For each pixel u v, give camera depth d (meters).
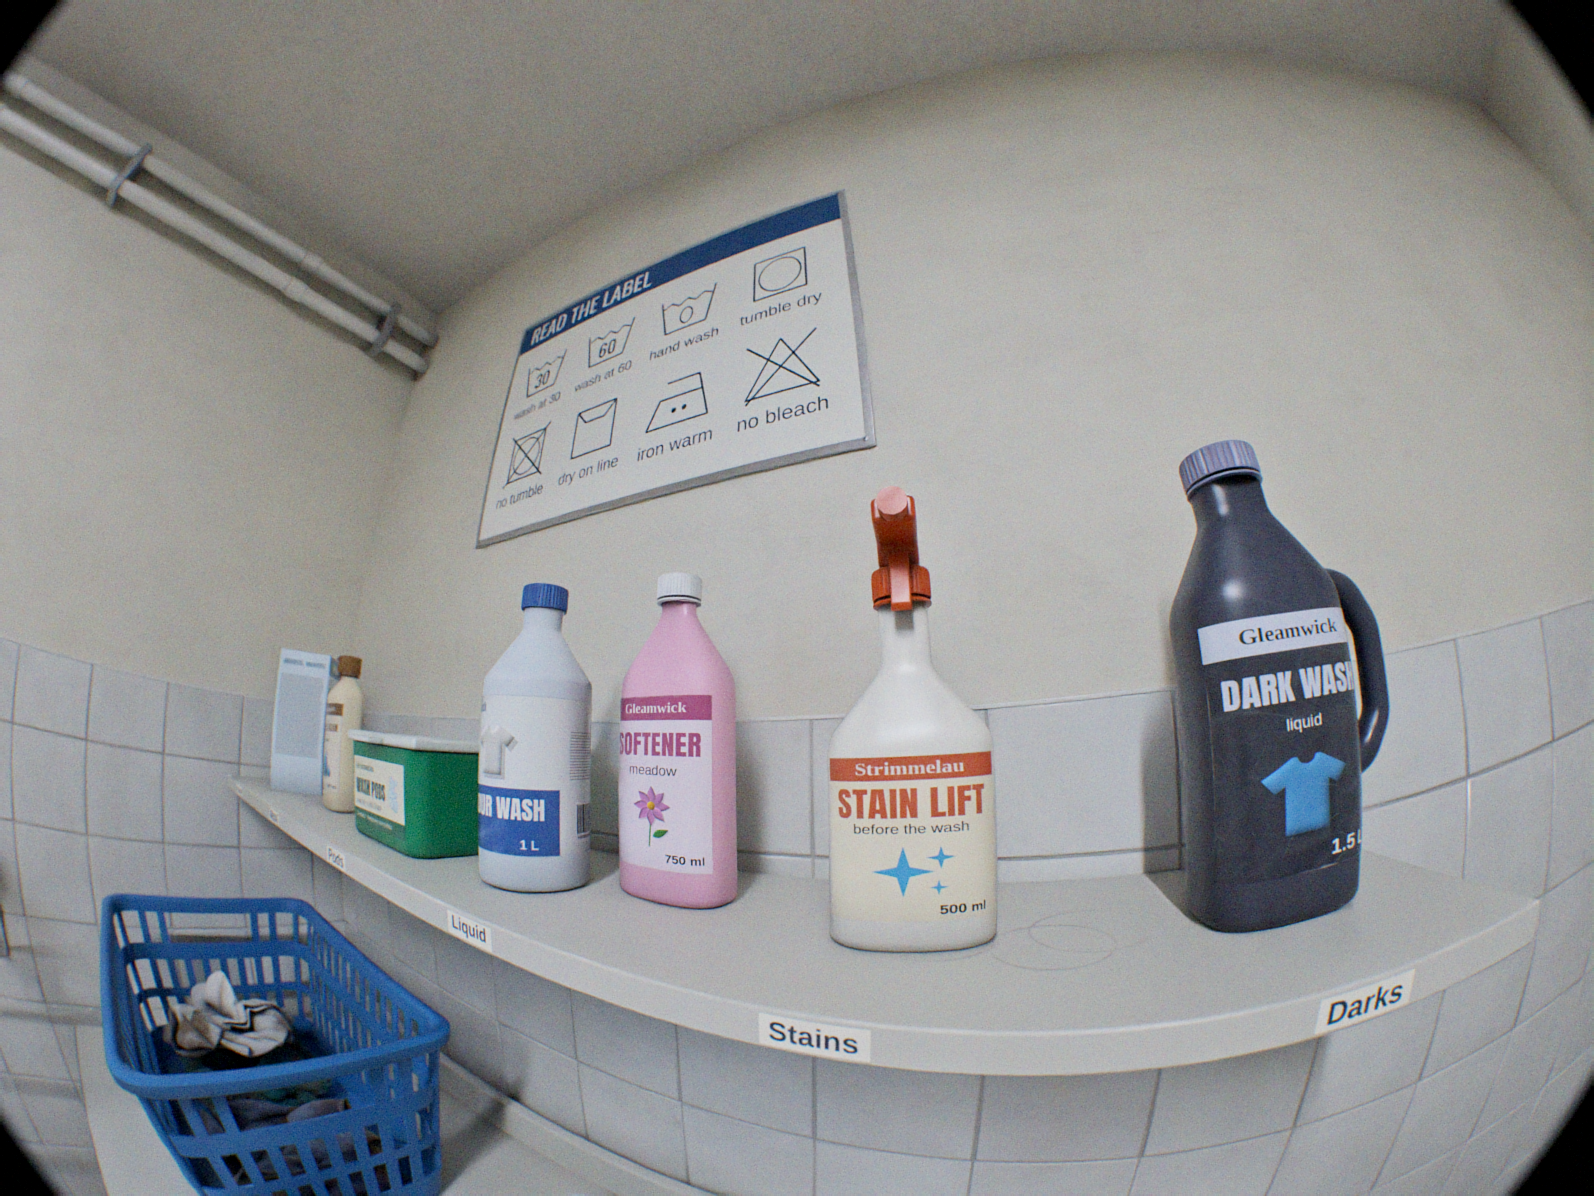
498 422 0.831
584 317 0.794
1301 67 0.355
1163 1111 0.257
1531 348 0.183
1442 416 0.268
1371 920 0.134
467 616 0.737
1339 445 0.327
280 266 0.713
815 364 0.572
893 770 0.277
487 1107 0.480
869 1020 0.180
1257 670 0.208
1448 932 0.087
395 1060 0.317
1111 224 0.466
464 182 0.783
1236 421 0.378
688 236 0.749
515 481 0.752
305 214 0.718
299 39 0.348
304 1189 0.185
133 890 0.382
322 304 0.785
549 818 0.364
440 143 0.680
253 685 0.698
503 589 0.712
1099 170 0.485
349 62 0.444
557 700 0.390
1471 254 0.228
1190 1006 0.138
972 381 0.496
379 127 0.599
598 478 0.671
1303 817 0.180
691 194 0.787
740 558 0.557
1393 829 0.240
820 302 0.593
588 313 0.792
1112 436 0.428
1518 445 0.208
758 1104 0.397
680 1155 0.406
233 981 0.493
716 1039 0.433
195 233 0.482
